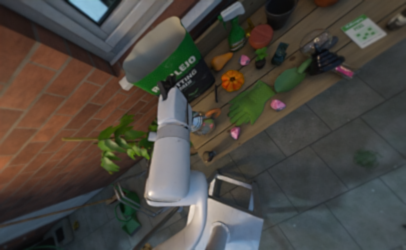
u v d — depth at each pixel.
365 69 1.170
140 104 0.862
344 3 0.556
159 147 0.254
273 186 1.309
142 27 0.595
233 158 1.462
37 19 0.415
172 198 0.224
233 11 0.483
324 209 1.165
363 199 1.090
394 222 1.021
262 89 0.620
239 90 0.664
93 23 0.500
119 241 1.853
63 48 0.449
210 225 0.835
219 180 1.487
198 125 0.500
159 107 0.309
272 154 1.341
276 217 1.275
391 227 1.023
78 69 0.497
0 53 0.361
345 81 1.207
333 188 1.159
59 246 2.139
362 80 1.171
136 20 0.548
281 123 1.342
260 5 0.657
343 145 1.167
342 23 0.552
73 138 0.435
